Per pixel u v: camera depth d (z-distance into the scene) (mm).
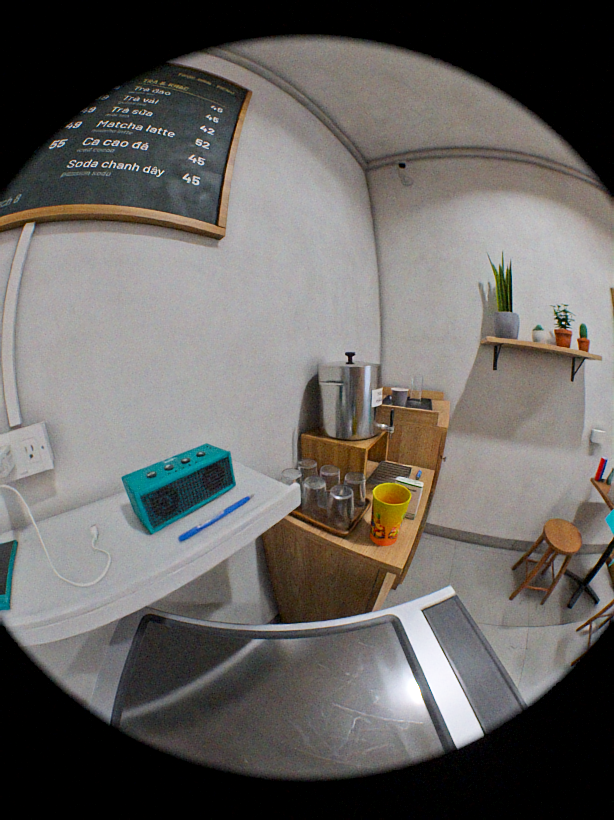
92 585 114
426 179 794
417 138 563
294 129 438
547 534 541
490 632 442
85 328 228
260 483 375
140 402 333
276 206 500
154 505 229
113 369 284
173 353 375
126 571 154
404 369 1266
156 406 360
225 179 327
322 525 475
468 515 1128
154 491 231
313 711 90
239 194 393
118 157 120
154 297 320
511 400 895
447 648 148
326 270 752
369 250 1082
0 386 104
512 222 589
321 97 345
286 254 574
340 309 865
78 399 237
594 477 467
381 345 1322
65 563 118
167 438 384
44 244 108
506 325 722
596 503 458
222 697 98
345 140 696
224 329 461
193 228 323
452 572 936
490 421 992
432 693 80
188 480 277
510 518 933
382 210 1056
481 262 818
